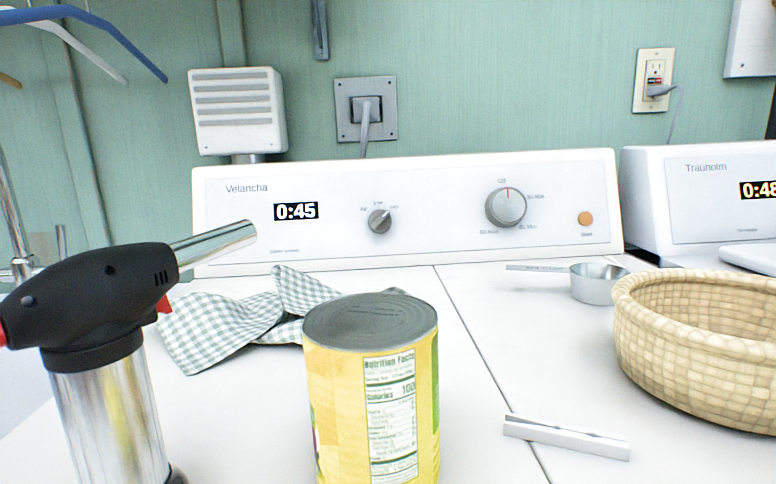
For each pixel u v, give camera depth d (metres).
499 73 0.783
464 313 0.474
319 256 0.651
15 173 0.782
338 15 0.744
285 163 0.668
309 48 0.755
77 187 0.782
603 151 0.682
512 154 0.678
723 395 0.262
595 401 0.311
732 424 0.266
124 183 0.797
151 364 0.393
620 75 0.795
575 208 0.671
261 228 0.651
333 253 0.652
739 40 0.773
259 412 0.316
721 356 0.258
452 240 0.660
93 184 0.783
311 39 0.752
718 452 0.258
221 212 0.651
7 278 0.734
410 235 0.658
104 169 0.788
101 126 0.769
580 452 0.263
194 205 0.652
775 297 0.345
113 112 0.765
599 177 0.676
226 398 0.335
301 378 0.359
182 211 0.815
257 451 0.276
